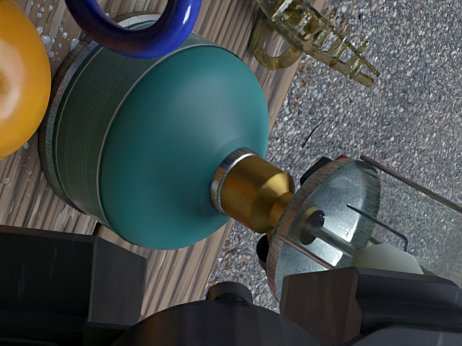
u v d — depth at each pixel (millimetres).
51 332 180
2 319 180
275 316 169
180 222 402
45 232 185
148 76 375
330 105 1752
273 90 529
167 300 542
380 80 1870
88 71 384
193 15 299
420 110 2098
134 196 383
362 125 1898
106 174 379
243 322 159
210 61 390
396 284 199
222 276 1722
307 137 1738
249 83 410
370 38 1757
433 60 2030
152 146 375
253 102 411
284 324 167
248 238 1735
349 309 203
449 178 2452
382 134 1995
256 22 486
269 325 162
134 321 245
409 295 200
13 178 397
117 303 219
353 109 1834
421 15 1883
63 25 380
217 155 389
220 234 555
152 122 372
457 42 2088
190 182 387
